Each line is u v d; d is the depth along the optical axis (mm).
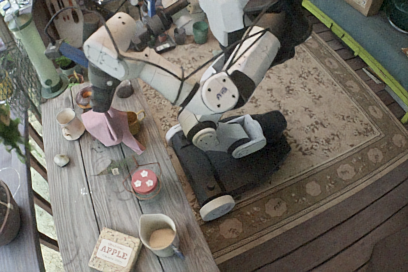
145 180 752
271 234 1522
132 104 1021
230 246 1486
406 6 1777
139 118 984
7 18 1448
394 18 1930
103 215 783
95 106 671
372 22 2034
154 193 826
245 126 1611
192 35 2529
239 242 1499
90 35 551
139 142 927
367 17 2080
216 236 1518
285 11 607
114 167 834
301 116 1997
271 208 1609
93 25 531
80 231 752
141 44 913
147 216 666
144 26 915
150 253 725
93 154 900
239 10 710
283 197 1647
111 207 798
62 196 812
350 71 2284
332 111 2026
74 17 2170
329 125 1952
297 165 1770
